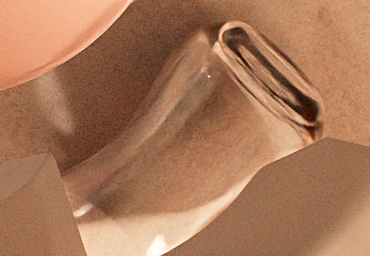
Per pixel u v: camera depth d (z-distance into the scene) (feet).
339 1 1.030
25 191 0.777
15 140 1.078
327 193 0.666
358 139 1.111
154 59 1.045
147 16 1.021
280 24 1.037
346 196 0.659
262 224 0.632
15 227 0.765
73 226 0.890
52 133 1.078
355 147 0.744
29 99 1.056
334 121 1.098
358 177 0.690
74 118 1.071
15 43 0.250
